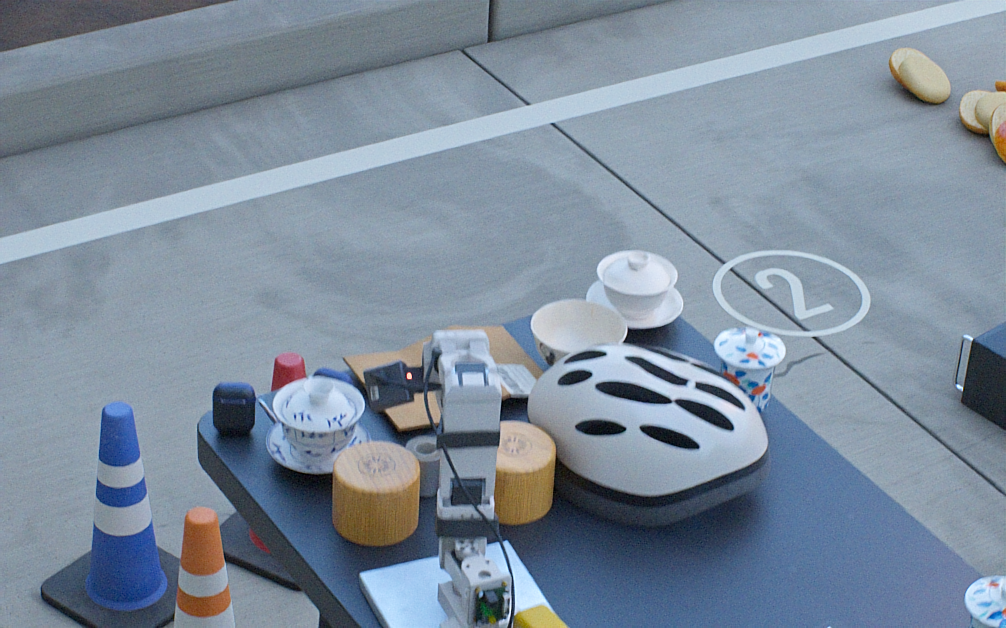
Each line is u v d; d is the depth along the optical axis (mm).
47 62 4657
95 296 4238
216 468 2654
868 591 2509
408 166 4676
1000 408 4042
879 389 4139
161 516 3735
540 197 4605
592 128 4842
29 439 3880
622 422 2552
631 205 4600
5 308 4190
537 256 4429
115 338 4133
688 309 4309
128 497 3445
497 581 2346
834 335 4265
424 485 2595
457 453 2346
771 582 2514
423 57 5064
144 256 4355
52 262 4322
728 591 2498
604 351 2609
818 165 4770
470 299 4297
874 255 4498
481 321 4240
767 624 2457
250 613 3557
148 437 3903
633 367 2585
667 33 5214
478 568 2365
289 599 3589
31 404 3959
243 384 2659
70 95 4644
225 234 4433
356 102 4879
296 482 2611
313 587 2498
